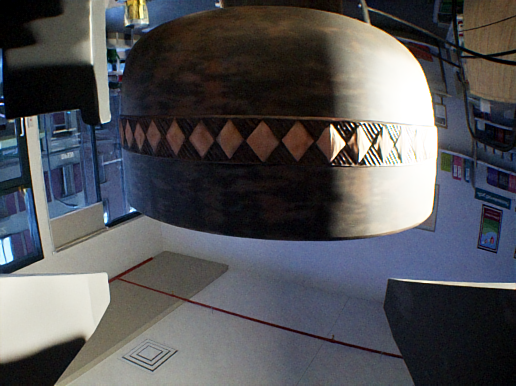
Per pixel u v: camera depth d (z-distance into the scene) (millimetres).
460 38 1606
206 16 191
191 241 7441
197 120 195
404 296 94
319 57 167
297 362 4519
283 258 6403
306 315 5494
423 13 2550
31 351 88
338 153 178
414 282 89
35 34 401
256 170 190
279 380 4246
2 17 389
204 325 5456
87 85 425
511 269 3782
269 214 196
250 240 6676
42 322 92
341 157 179
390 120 176
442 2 1707
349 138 175
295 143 179
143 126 224
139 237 7295
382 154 179
